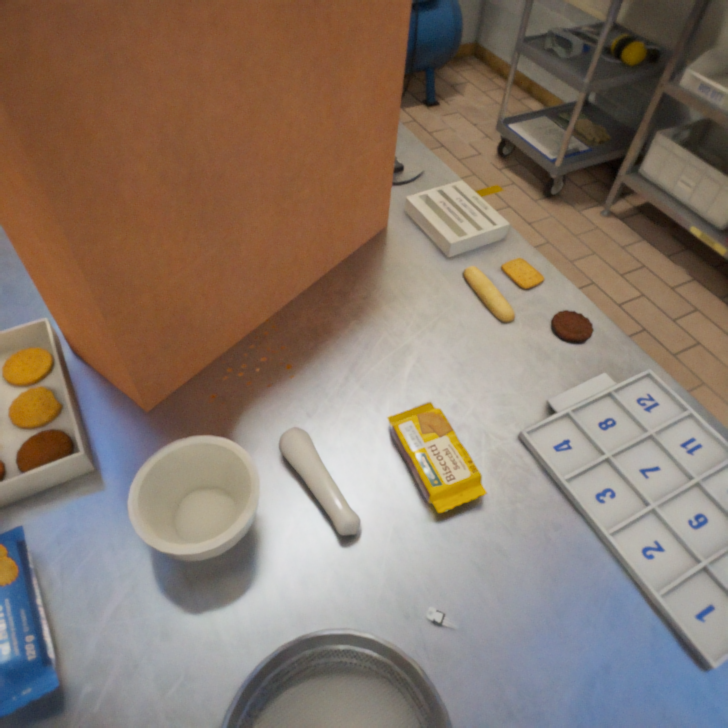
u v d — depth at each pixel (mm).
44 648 422
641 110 2430
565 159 2298
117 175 431
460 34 2668
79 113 383
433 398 634
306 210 653
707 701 455
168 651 459
